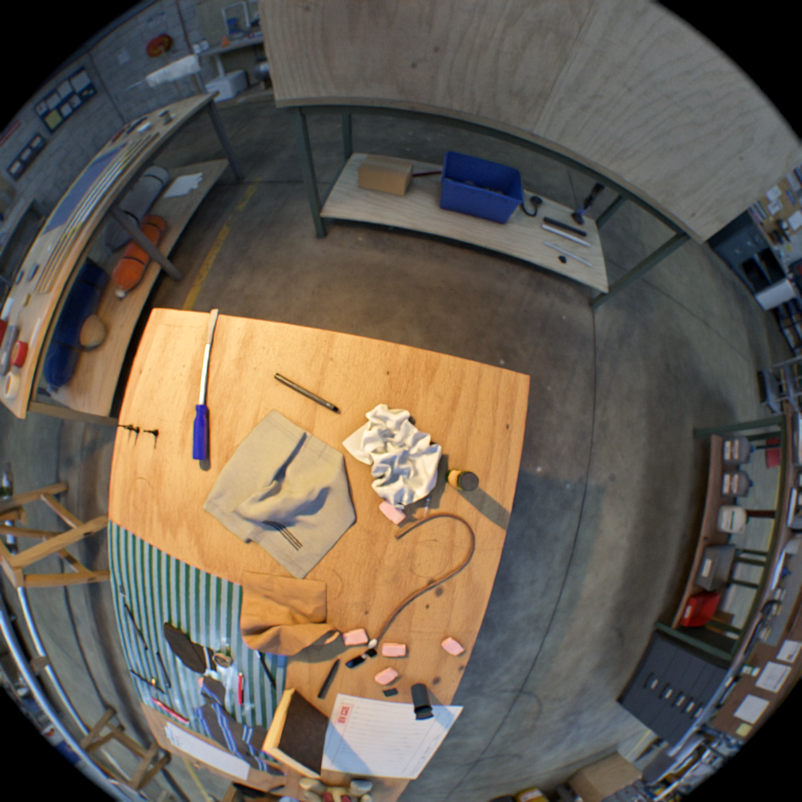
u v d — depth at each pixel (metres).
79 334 1.003
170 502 0.485
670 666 0.865
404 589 0.498
